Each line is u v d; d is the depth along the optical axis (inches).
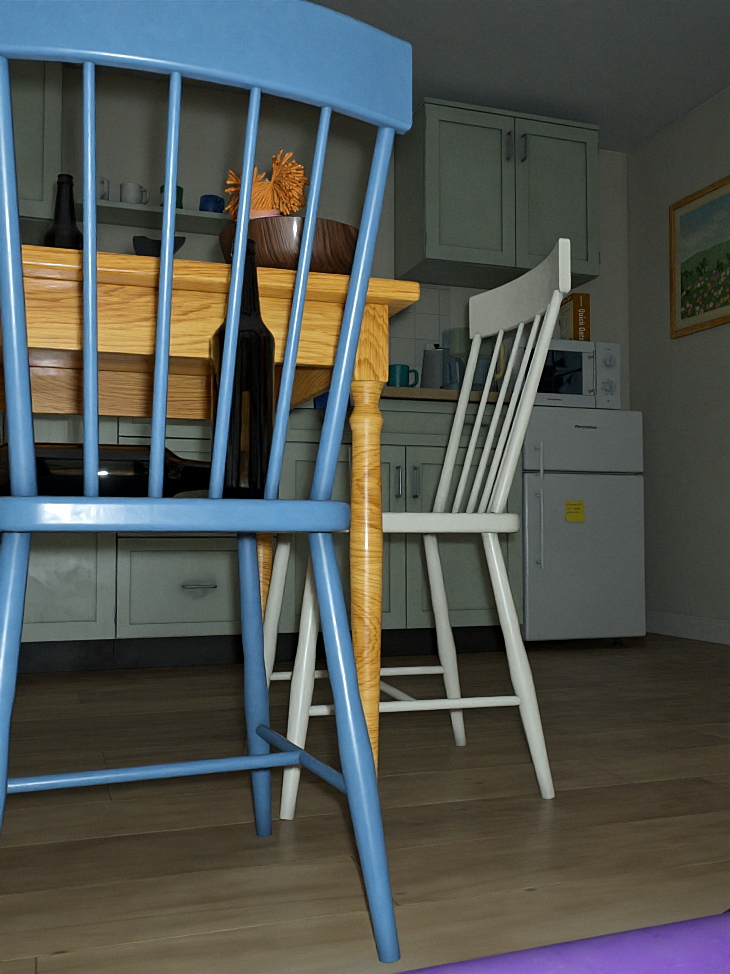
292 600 119.35
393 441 124.90
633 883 44.31
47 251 43.09
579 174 149.23
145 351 46.17
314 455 121.15
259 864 46.90
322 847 49.44
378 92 35.36
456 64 135.85
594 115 152.41
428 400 127.65
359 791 36.95
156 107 140.58
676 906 41.56
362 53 34.93
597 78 140.05
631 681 105.23
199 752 71.03
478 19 123.99
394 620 123.73
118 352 45.79
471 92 144.46
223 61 32.09
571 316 144.52
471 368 73.96
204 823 53.56
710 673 111.25
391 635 126.91
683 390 151.71
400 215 149.55
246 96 145.20
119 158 138.46
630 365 165.48
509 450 60.79
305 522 36.69
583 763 67.55
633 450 137.79
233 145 144.18
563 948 27.41
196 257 141.54
